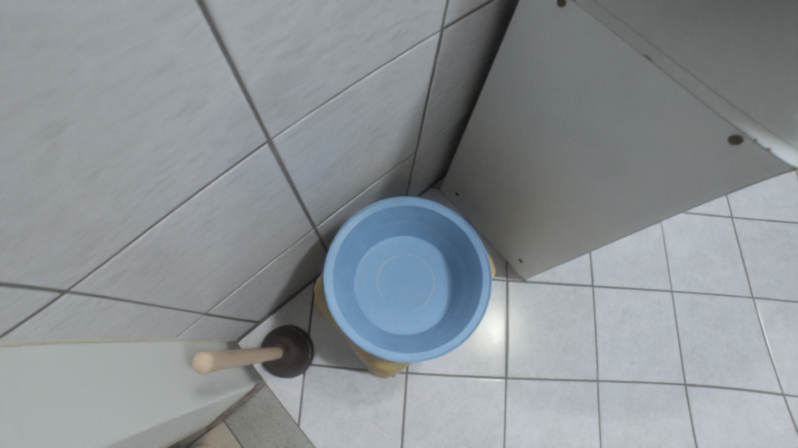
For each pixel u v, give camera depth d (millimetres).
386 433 682
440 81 435
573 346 741
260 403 693
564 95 384
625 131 349
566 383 717
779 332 758
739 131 266
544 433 686
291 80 259
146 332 406
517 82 429
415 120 480
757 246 821
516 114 469
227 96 228
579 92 365
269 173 338
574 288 779
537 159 494
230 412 654
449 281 555
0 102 141
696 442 686
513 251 737
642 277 790
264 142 296
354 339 451
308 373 714
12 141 155
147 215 259
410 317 537
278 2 197
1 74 135
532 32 362
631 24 297
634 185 383
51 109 155
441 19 326
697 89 275
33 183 176
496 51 477
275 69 239
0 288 213
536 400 706
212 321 539
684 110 288
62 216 203
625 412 700
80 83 156
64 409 260
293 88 267
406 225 550
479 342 741
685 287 785
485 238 807
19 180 170
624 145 361
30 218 190
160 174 238
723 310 770
